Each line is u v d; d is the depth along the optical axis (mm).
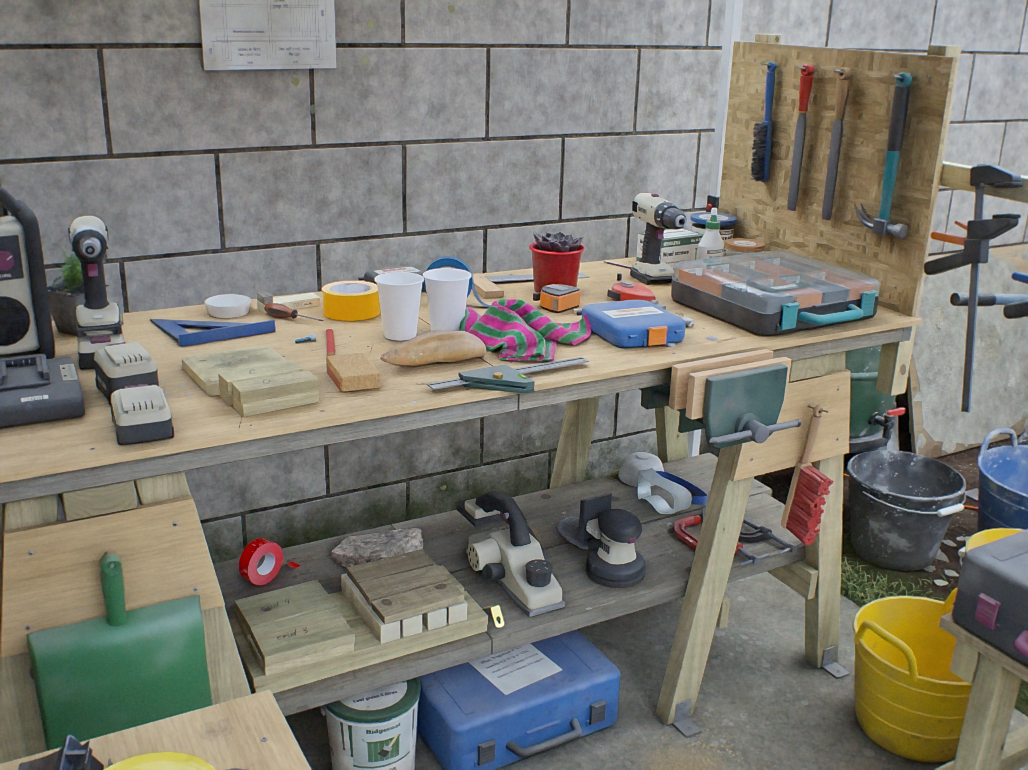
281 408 1542
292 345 1829
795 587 2310
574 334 1867
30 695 1465
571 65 2602
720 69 2560
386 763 1915
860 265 2212
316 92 2312
